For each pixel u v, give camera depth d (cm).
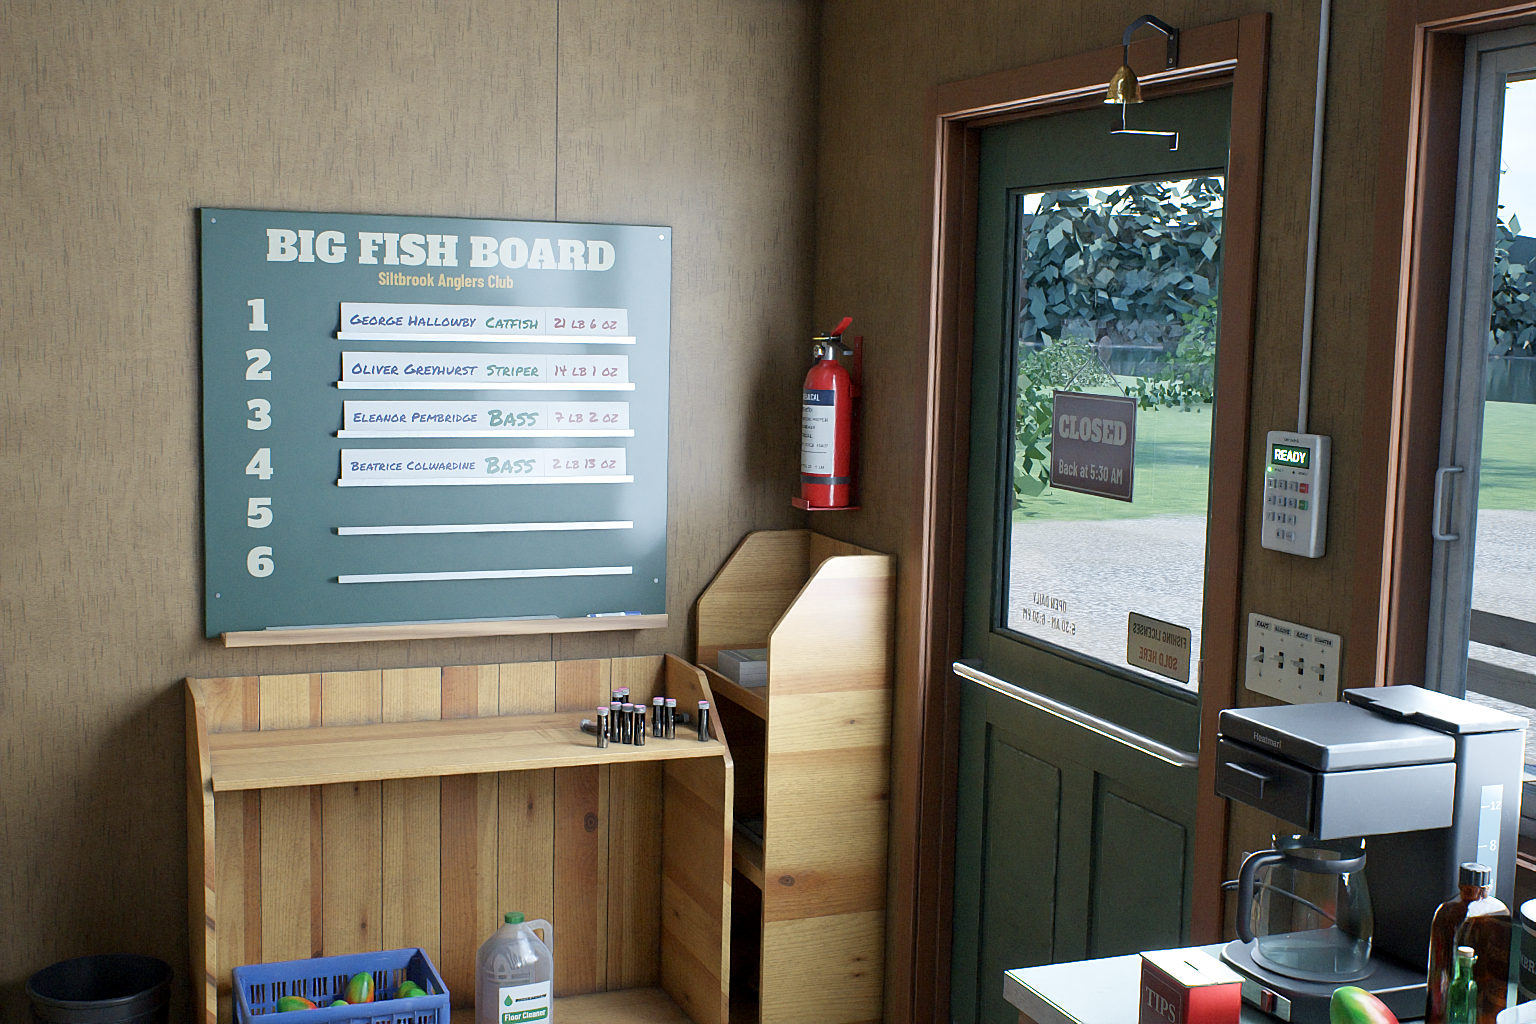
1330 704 224.6
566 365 405.7
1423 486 247.0
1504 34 234.8
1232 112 278.1
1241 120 273.8
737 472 426.2
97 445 374.4
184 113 373.3
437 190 393.6
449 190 394.5
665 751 382.6
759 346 424.6
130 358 374.8
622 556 416.3
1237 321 275.7
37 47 361.9
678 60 409.8
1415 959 216.3
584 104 403.2
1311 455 258.5
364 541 394.6
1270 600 272.0
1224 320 278.7
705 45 411.7
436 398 396.8
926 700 378.5
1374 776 205.2
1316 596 262.2
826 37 418.1
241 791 391.5
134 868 386.6
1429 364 245.1
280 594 389.4
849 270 409.1
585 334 405.9
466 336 395.7
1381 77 247.4
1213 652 283.1
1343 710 221.3
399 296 391.4
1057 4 324.5
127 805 384.6
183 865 390.2
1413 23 239.4
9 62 360.4
